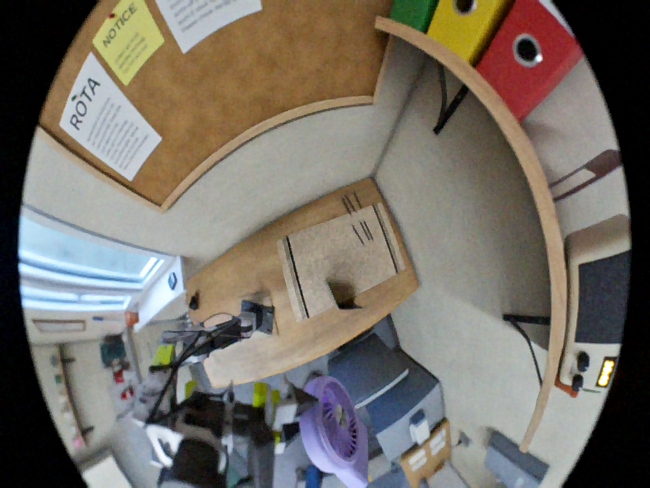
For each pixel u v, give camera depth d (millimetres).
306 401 144
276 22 70
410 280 653
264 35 82
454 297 416
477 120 136
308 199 679
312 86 205
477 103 111
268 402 114
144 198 131
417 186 470
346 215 702
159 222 223
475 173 209
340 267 653
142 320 307
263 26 68
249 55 100
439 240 445
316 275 643
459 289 382
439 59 58
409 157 444
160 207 187
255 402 118
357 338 848
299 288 629
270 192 486
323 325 605
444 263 446
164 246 297
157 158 114
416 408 518
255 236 673
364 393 430
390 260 666
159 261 341
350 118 340
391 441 465
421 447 387
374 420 600
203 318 572
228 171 298
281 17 65
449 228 377
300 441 964
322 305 618
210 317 574
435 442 378
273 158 358
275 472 762
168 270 384
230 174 310
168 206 206
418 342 799
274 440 69
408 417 506
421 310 697
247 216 525
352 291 633
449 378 465
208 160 214
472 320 319
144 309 324
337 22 90
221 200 364
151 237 223
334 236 680
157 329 707
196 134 153
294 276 639
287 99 211
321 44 126
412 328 854
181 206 259
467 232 300
